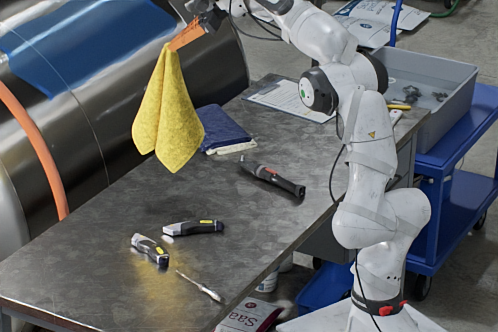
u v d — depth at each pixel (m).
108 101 3.964
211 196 3.647
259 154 3.892
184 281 3.241
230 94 4.527
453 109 4.694
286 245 3.412
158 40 4.244
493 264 5.090
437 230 4.592
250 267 3.308
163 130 3.470
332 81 2.949
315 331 3.167
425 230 4.875
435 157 4.532
